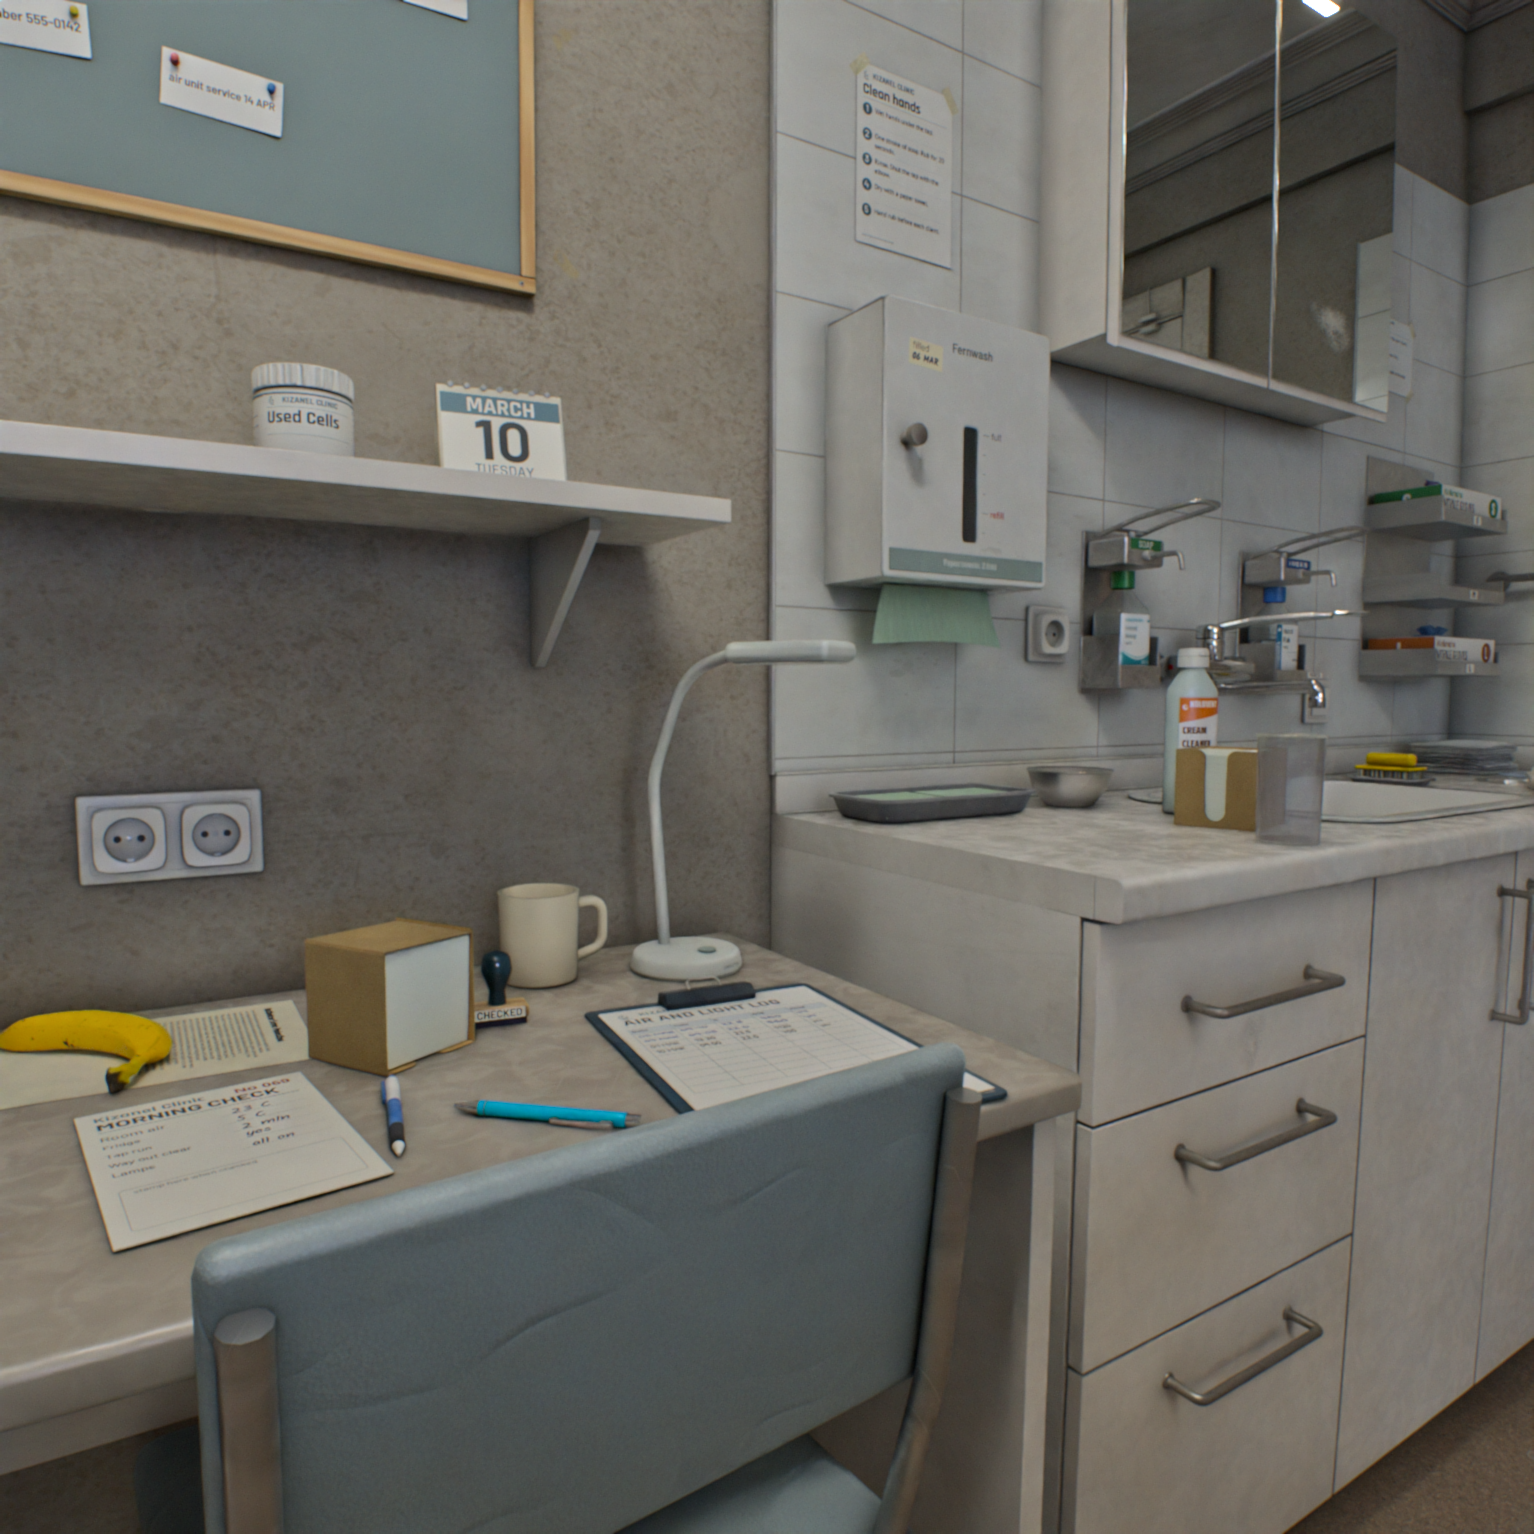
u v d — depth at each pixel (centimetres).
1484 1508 126.5
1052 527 151.7
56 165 85.4
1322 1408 113.3
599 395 114.0
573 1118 69.1
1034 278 146.4
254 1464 37.3
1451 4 201.3
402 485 83.3
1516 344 205.7
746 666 126.6
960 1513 88.4
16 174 83.6
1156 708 167.4
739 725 126.7
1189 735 128.4
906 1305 61.6
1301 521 185.7
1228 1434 103.3
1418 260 201.6
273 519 97.5
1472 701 216.3
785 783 129.1
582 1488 49.4
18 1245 53.2
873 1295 59.6
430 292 103.6
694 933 125.4
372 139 98.5
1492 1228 133.7
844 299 129.3
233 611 96.3
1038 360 131.3
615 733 118.0
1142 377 156.9
